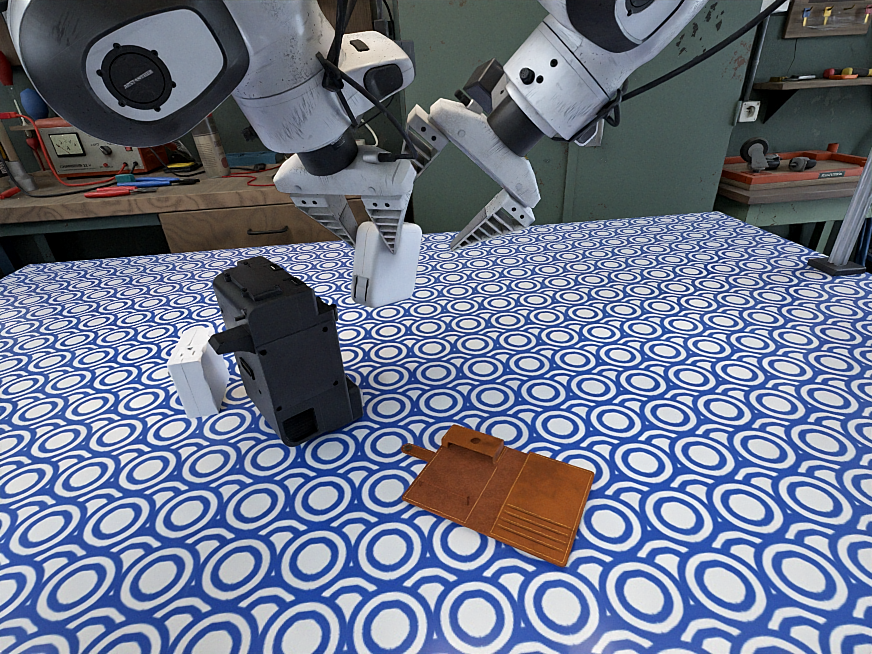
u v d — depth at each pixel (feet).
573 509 1.320
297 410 1.530
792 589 1.120
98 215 3.642
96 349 2.332
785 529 1.262
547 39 1.202
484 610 1.112
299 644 1.065
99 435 1.748
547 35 1.203
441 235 3.690
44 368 2.195
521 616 1.096
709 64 3.878
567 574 1.181
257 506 1.418
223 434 1.718
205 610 1.145
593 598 1.124
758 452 1.511
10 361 2.269
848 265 2.692
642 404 1.751
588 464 1.502
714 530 1.270
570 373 1.950
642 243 3.300
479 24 3.575
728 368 1.927
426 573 1.202
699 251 3.110
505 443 1.605
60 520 1.408
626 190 4.328
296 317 1.406
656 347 2.095
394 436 1.663
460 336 2.268
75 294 2.982
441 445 1.598
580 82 1.206
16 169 4.001
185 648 1.070
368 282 1.620
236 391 1.954
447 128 1.365
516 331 2.284
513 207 1.540
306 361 1.479
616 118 1.306
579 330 2.263
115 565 1.266
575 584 1.157
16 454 1.677
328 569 1.225
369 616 1.113
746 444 1.545
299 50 0.982
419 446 1.612
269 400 1.468
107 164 4.455
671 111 4.029
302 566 1.236
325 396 1.583
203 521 1.379
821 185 4.706
